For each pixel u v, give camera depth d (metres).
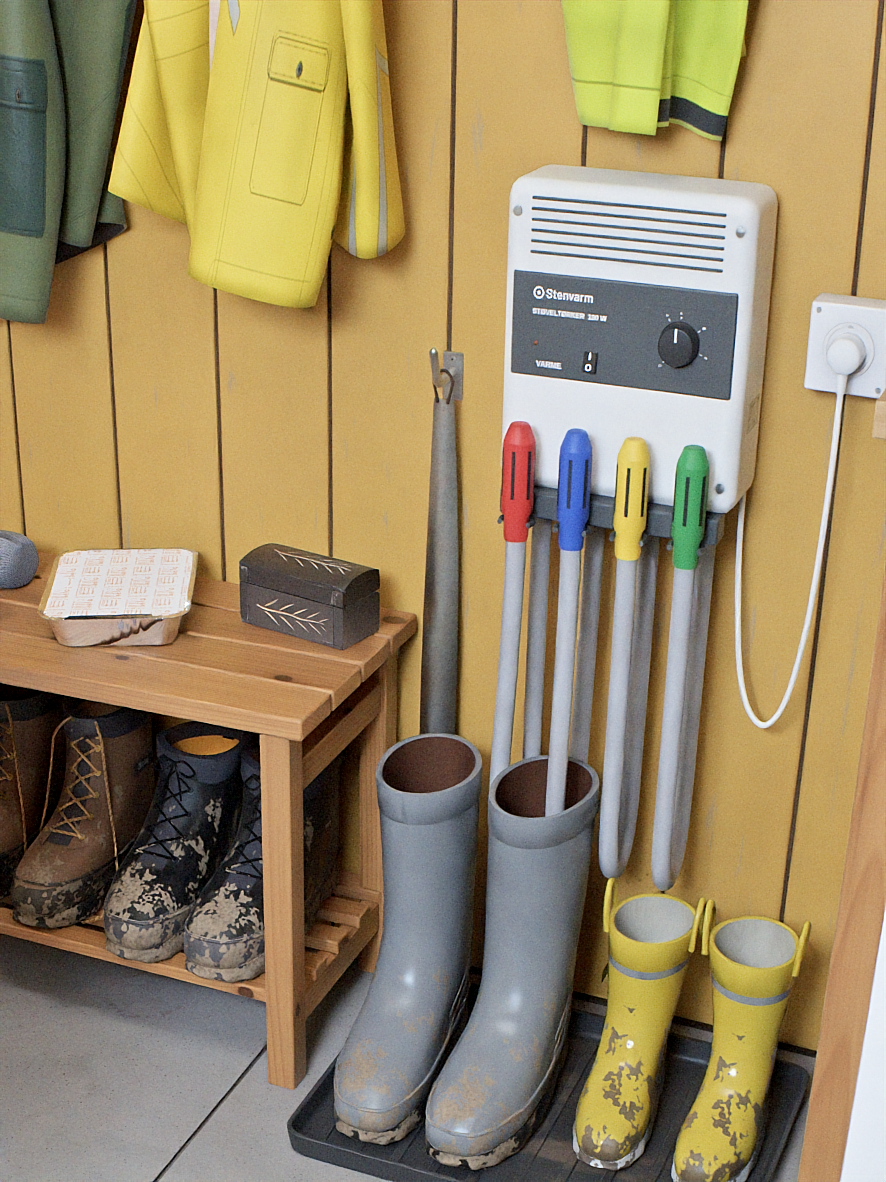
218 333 2.165
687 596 1.896
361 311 2.073
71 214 2.078
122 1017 2.352
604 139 1.866
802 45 1.737
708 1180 2.000
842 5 1.703
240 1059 2.272
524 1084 2.077
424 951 2.141
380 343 2.081
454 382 2.060
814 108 1.760
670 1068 2.234
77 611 2.116
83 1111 2.190
